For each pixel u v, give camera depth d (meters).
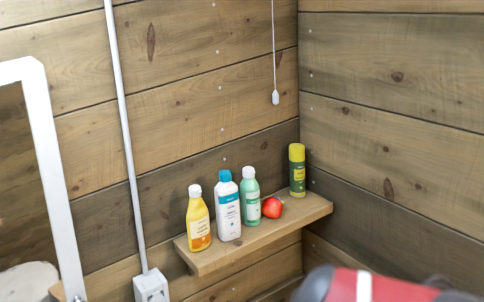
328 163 1.151
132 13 0.951
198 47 1.038
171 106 1.041
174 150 1.071
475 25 0.747
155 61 0.999
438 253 0.907
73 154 0.962
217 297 1.235
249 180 1.088
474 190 0.809
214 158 1.127
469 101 0.783
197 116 1.078
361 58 0.980
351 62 1.009
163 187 1.079
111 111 0.979
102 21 0.926
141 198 1.059
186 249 1.074
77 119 0.949
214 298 1.231
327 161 1.152
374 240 1.061
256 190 1.086
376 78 0.955
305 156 1.230
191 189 1.024
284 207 1.171
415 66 0.864
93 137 0.974
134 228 1.069
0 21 0.841
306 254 1.323
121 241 1.061
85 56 0.927
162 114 1.036
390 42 0.904
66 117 0.937
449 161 0.842
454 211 0.855
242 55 1.097
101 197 1.013
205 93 1.074
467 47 0.766
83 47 0.921
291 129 1.219
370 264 1.090
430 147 0.872
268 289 1.310
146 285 1.058
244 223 1.124
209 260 1.019
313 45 1.108
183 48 1.022
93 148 0.979
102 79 0.954
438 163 0.864
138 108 1.005
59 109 0.927
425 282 0.522
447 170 0.850
